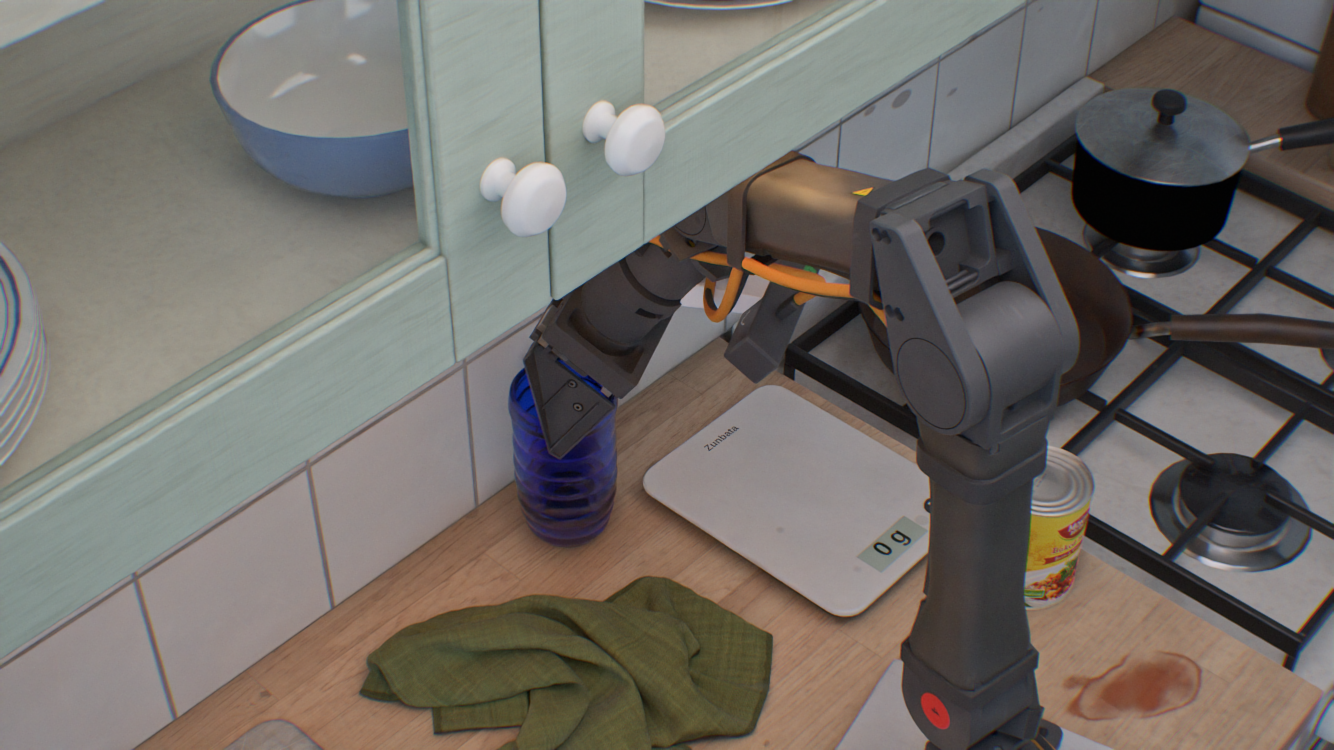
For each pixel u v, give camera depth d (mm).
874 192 1000
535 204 780
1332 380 1573
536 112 803
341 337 773
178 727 1279
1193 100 1751
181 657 1258
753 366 1197
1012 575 1075
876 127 1657
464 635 1293
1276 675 1316
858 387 1565
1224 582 1445
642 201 896
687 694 1271
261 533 1264
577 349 1252
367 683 1309
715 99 904
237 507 1233
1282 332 1512
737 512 1423
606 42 818
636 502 1457
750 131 940
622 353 1283
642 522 1440
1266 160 1843
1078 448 1520
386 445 1327
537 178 778
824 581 1368
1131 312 1571
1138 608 1369
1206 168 1662
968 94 1765
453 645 1294
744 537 1403
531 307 866
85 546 712
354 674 1319
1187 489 1493
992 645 1093
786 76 942
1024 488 1039
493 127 786
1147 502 1516
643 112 816
